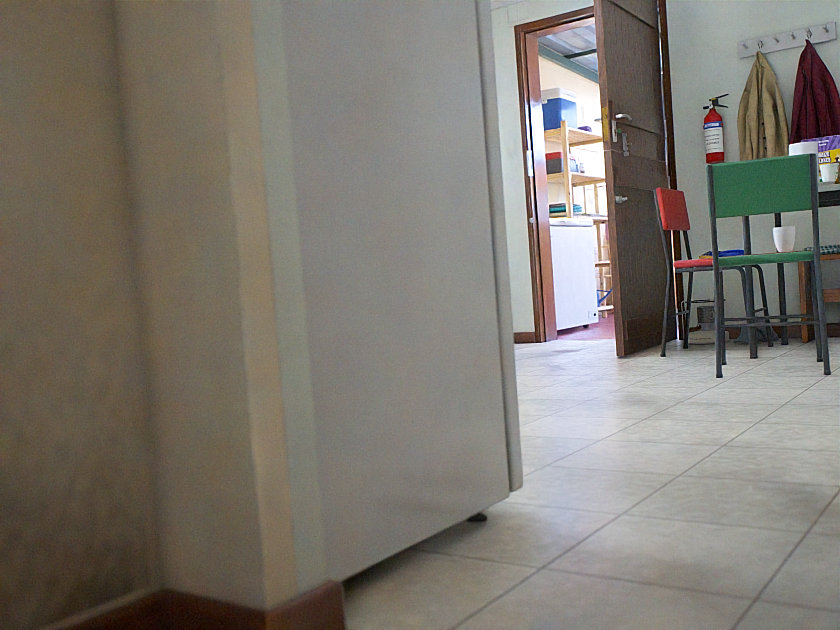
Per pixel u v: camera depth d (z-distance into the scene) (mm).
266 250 1117
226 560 1130
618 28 4583
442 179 1554
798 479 1825
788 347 4383
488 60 1702
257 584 1100
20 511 1045
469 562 1450
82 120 1132
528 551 1485
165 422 1180
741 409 2708
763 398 2885
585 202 8070
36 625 1056
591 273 6807
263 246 1113
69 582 1094
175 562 1190
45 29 1094
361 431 1345
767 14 4808
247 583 1111
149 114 1150
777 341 4723
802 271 4531
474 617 1215
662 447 2238
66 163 1111
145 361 1195
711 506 1673
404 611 1256
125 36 1166
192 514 1162
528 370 4211
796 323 3369
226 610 1119
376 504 1369
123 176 1180
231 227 1078
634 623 1155
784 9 4756
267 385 1110
